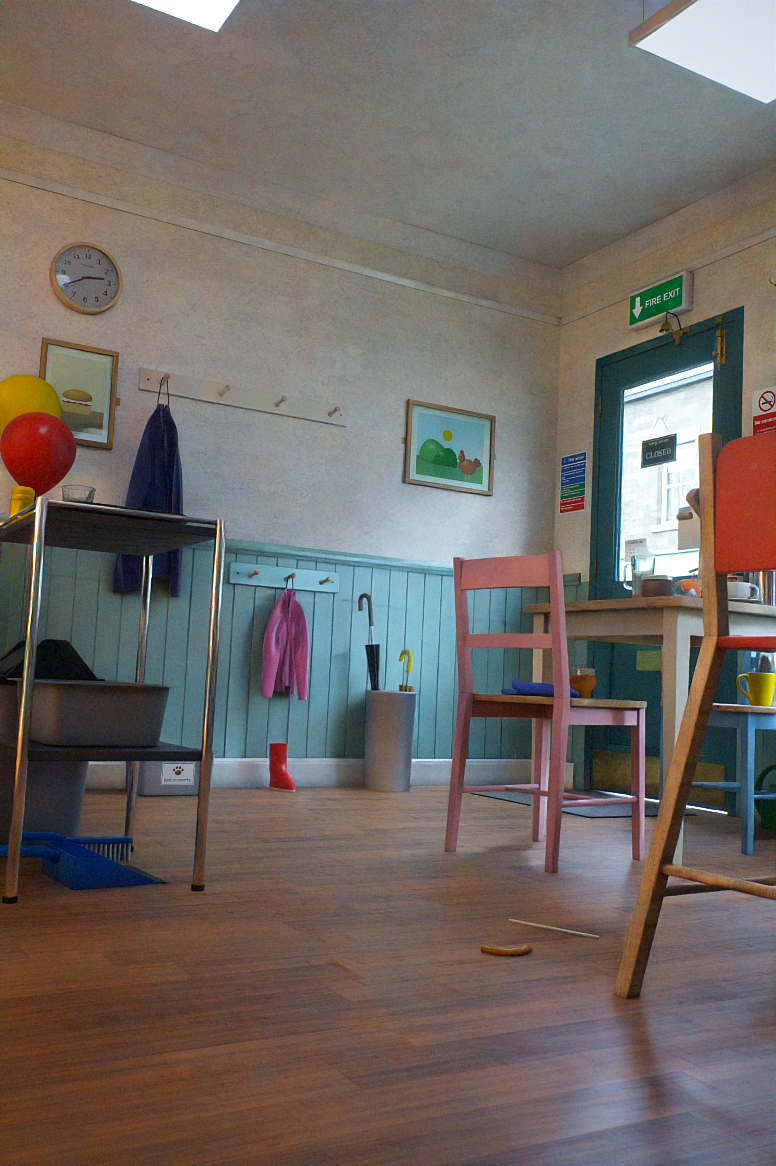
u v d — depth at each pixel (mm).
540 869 2789
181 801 3889
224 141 4272
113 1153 1053
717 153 4193
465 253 5177
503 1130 1147
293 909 2172
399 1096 1225
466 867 2764
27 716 2154
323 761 4652
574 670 3132
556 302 5484
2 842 2694
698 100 3830
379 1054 1358
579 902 2383
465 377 5169
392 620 4883
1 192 4122
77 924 1969
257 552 4555
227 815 3561
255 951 1831
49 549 4130
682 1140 1146
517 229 4955
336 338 4822
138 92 3947
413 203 4737
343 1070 1297
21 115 4128
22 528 2390
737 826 3934
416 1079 1279
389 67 3708
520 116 3983
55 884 2320
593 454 5174
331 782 4662
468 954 1877
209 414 4493
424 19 3436
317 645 4684
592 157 4263
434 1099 1221
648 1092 1276
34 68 3829
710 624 1716
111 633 4231
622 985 1666
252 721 4509
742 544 1663
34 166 4191
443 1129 1142
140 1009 1495
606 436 5109
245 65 3739
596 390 5197
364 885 2459
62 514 2224
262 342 4636
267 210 4681
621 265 5112
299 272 4747
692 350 4666
